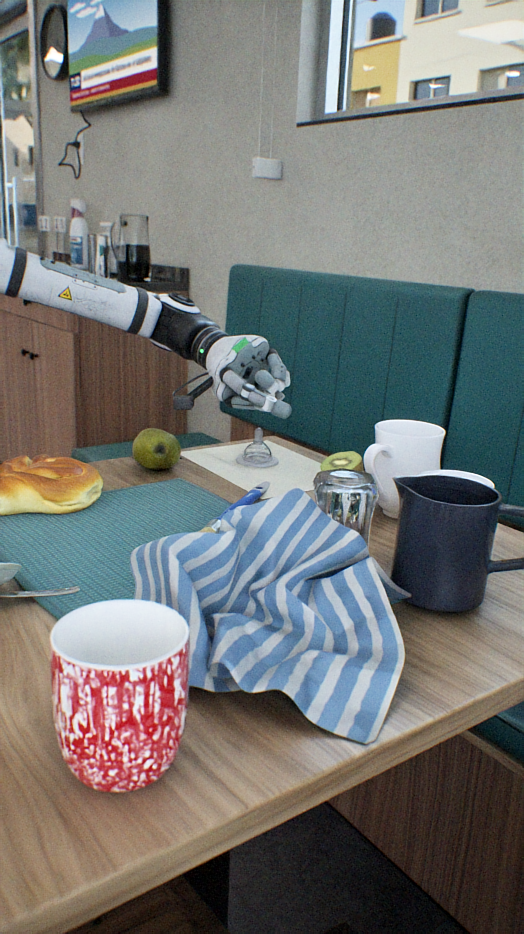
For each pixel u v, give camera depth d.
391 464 0.910
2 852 0.420
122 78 2.675
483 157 1.602
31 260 1.033
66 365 2.512
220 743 0.517
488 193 1.604
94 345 2.479
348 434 1.955
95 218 3.151
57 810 0.452
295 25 2.013
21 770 0.483
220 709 0.553
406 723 0.547
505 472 1.580
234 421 2.473
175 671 0.455
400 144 1.779
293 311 2.092
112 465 1.101
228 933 0.732
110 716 0.441
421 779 1.211
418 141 1.735
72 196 3.305
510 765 1.032
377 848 1.407
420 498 0.683
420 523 0.686
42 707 0.547
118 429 2.609
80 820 0.445
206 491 1.000
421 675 0.607
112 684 0.435
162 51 2.469
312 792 0.491
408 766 1.232
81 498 0.904
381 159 1.833
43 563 0.771
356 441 1.933
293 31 2.022
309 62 2.039
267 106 2.152
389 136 1.803
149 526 0.879
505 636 0.673
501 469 1.587
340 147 1.940
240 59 2.222
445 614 0.708
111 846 0.427
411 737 0.541
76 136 3.038
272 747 0.515
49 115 3.384
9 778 0.476
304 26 2.002
